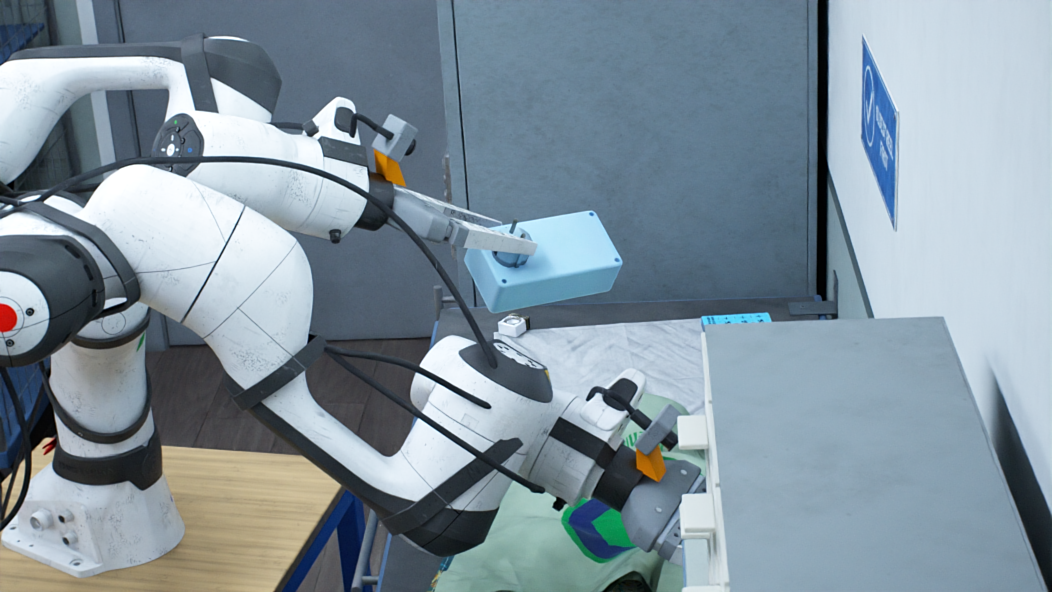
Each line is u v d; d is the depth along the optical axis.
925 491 1.031
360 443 1.508
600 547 1.788
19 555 2.136
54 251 1.393
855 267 2.058
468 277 2.400
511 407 1.491
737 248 2.365
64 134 4.324
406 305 4.471
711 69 2.269
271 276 1.445
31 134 1.680
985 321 1.265
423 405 1.608
